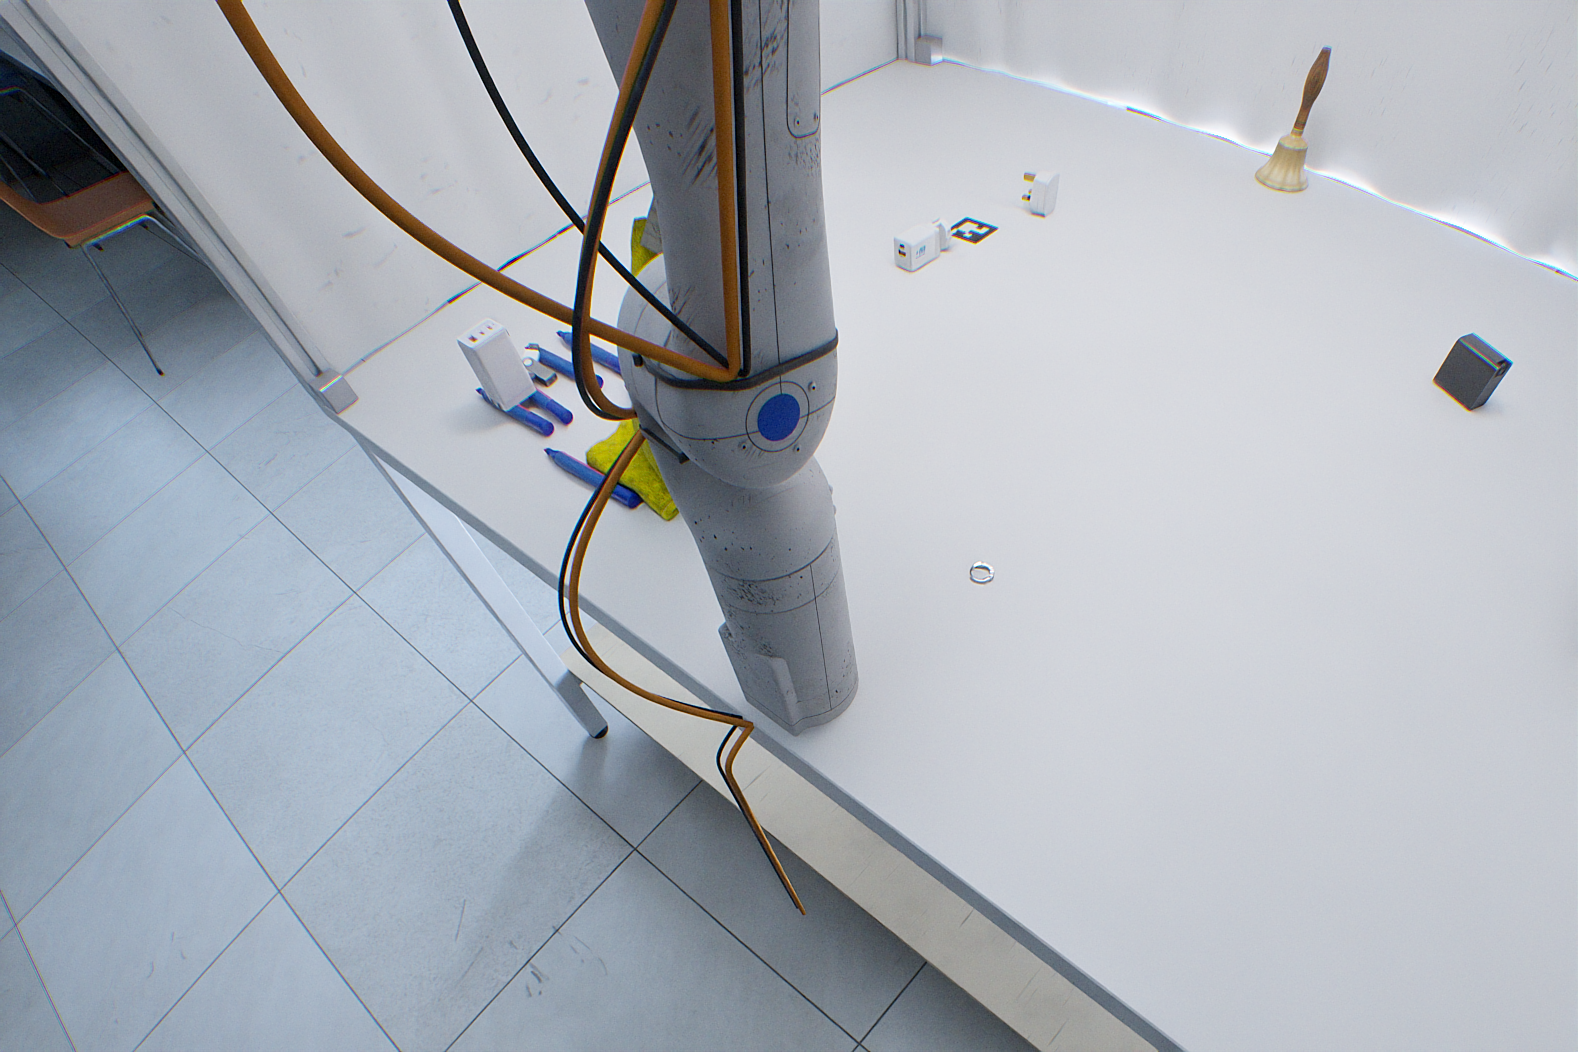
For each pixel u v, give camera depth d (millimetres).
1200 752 564
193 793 1675
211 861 1598
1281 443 689
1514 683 575
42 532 2152
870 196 910
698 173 223
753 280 262
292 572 1938
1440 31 724
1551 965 487
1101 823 547
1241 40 848
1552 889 508
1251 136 930
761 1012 1403
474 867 1548
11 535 2164
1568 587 612
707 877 1510
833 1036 1380
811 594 455
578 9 753
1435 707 570
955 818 554
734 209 225
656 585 655
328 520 2009
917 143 973
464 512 727
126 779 1710
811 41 208
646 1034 1398
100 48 535
